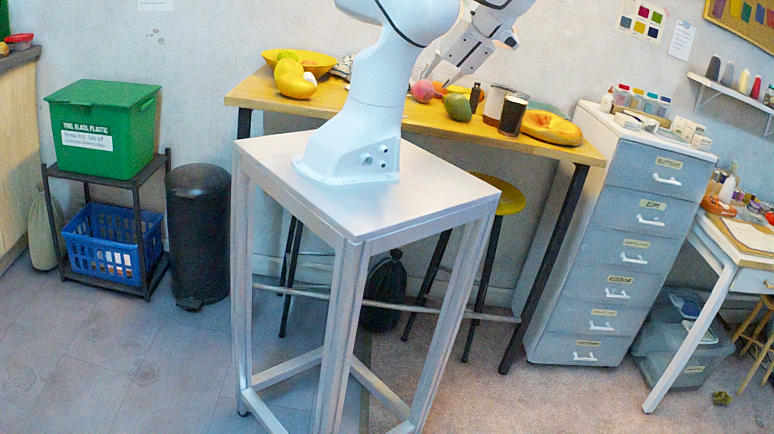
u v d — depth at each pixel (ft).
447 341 3.770
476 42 3.499
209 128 5.730
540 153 4.264
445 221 2.934
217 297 5.933
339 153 2.821
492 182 5.549
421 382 4.073
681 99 5.535
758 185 6.096
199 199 5.170
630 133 4.433
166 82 5.448
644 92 5.513
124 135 4.748
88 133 4.705
